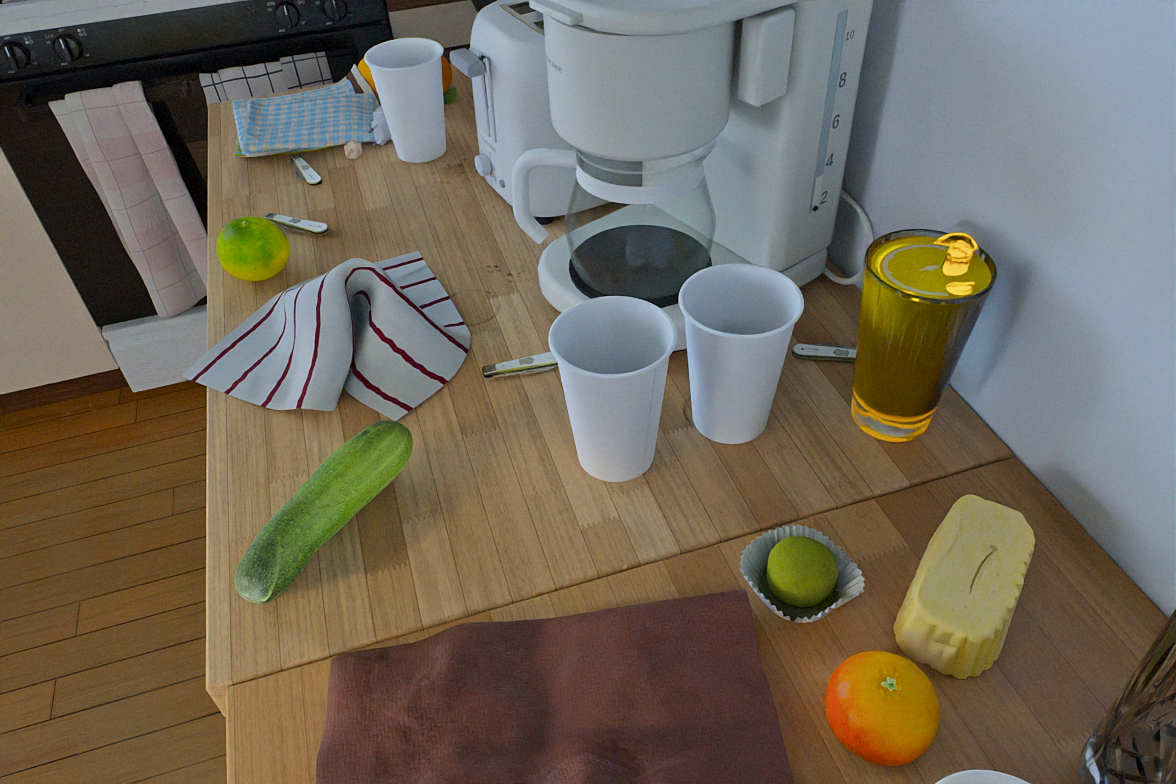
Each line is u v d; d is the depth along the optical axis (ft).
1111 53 1.685
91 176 5.525
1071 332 1.956
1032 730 1.707
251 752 1.741
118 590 5.688
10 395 6.893
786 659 1.841
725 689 1.759
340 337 2.476
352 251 3.045
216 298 2.874
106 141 5.361
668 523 2.114
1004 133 2.008
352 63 5.571
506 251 3.004
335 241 3.096
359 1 5.579
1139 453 1.852
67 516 6.170
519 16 2.895
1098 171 1.780
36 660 5.334
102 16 5.174
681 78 2.047
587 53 2.029
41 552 5.944
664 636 1.832
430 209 3.228
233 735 1.769
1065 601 1.914
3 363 6.436
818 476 2.203
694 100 2.101
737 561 2.028
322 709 1.802
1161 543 1.853
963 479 2.180
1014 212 2.037
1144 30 1.606
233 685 1.863
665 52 1.994
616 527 2.112
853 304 2.709
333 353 2.463
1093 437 1.967
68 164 5.631
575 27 2.016
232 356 2.638
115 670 5.262
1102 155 1.761
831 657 1.840
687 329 2.120
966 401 2.384
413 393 2.485
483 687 1.779
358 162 3.518
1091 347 1.910
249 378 2.558
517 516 2.150
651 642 1.824
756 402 2.183
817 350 2.527
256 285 2.919
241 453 2.348
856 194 2.664
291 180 3.433
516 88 2.807
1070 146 1.834
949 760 1.672
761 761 1.673
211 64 5.511
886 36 2.340
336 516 2.064
